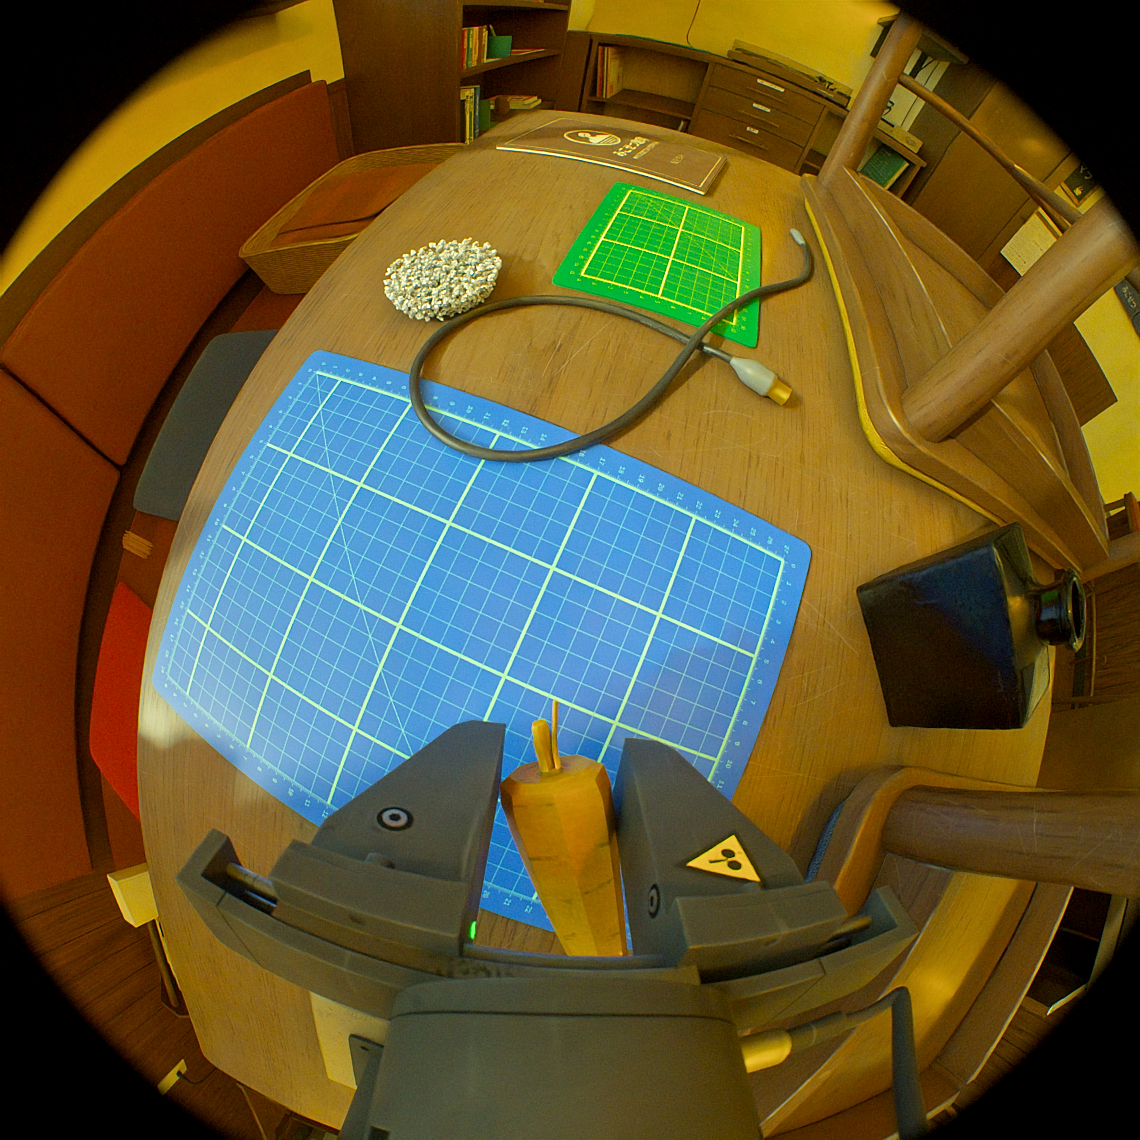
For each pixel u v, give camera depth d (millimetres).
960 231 734
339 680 184
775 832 187
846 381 254
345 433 209
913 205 788
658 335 243
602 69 706
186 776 161
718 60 516
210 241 349
